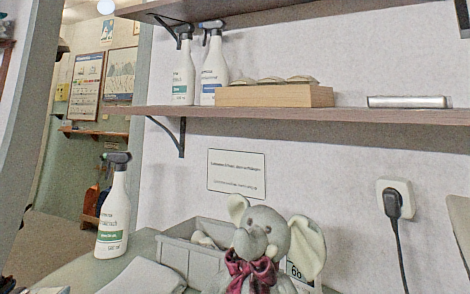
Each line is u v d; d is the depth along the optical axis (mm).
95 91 4097
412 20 773
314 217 791
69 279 818
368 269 711
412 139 717
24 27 1932
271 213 611
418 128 716
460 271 641
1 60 1995
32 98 1794
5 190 1659
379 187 690
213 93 892
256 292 544
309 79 725
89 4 3882
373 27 819
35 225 3759
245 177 915
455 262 645
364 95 793
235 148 956
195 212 980
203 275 725
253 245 546
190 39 1011
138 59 1287
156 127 1151
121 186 935
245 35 1031
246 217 615
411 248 679
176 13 1042
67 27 4891
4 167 1662
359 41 830
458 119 502
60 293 728
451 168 669
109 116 3862
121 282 729
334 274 743
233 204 663
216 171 972
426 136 704
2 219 1649
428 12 759
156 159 1116
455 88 696
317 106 697
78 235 3374
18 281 2821
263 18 1008
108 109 974
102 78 4114
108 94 3954
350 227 744
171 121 1119
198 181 1000
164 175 1080
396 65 770
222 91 792
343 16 868
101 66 4142
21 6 2026
